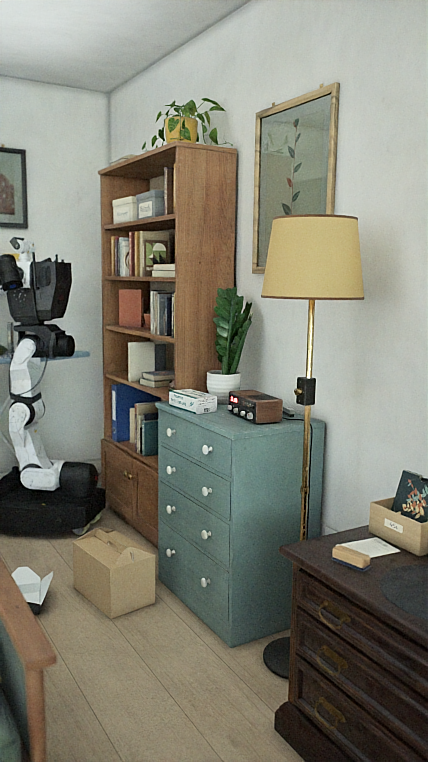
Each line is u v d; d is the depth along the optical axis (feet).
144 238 10.246
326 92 7.446
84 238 13.426
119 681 7.004
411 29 6.389
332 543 6.057
